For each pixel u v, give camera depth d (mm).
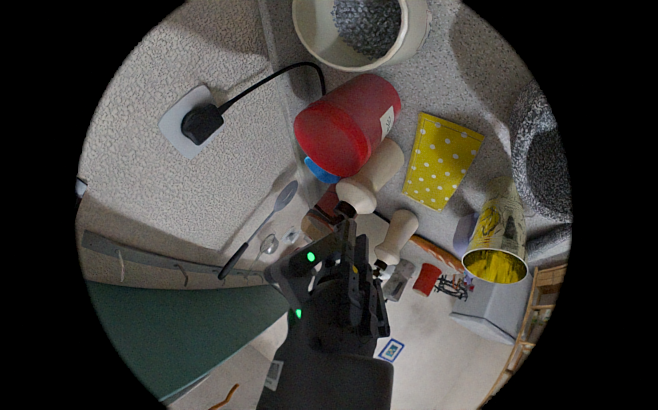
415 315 1372
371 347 94
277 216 547
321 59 108
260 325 420
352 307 87
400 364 1170
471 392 600
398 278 608
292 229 718
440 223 324
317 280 122
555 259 461
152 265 179
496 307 770
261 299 617
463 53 78
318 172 318
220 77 149
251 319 417
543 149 60
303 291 85
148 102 89
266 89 226
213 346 210
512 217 105
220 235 340
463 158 177
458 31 61
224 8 73
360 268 146
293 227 715
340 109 137
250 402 589
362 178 225
